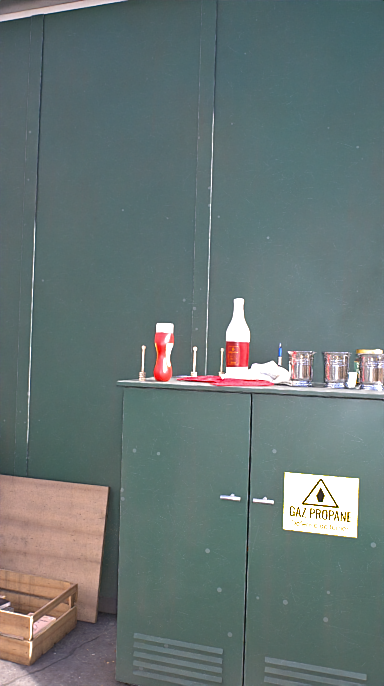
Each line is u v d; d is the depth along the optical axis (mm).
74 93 2321
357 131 1993
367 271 1974
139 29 2244
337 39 2020
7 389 2381
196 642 1674
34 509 2288
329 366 1701
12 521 2305
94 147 2289
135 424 1744
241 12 2124
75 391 2289
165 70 2208
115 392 2239
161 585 1709
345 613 1553
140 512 1733
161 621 1706
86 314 2282
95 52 2297
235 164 2119
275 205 2072
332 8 2027
